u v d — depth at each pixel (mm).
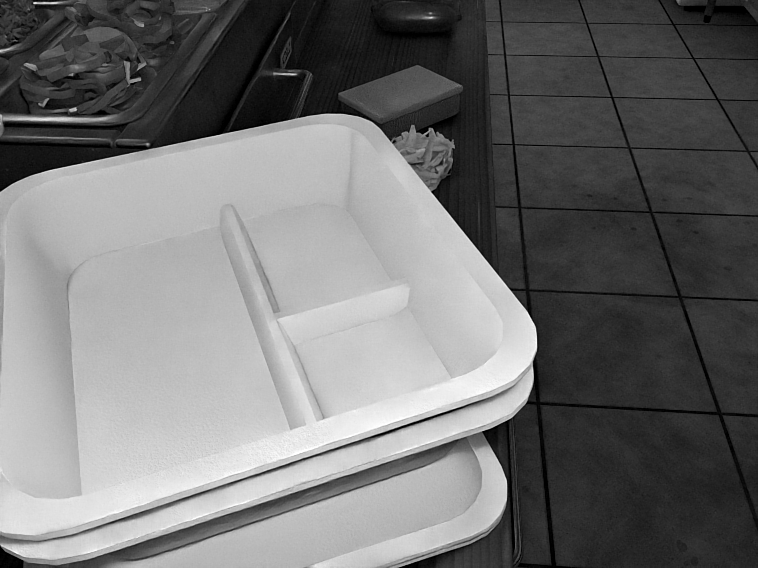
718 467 1514
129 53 457
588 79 2976
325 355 319
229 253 373
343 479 273
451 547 311
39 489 235
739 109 2748
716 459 1530
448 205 579
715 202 2270
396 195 345
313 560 300
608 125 2669
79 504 216
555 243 2121
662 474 1504
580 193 2323
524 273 2017
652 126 2657
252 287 337
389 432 252
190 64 492
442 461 308
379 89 676
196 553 283
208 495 234
